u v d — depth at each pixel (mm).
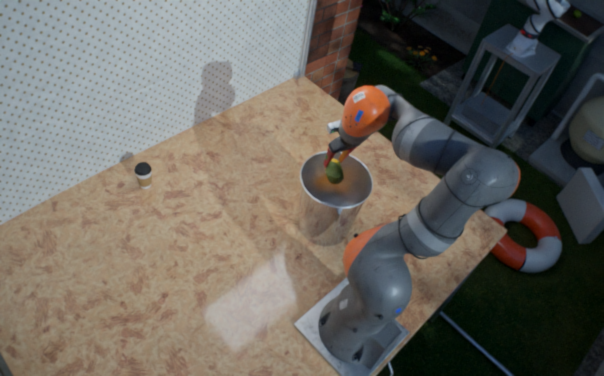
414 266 1865
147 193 1910
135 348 1510
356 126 1364
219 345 1557
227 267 1746
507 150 3766
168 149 2077
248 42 2111
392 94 1379
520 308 2845
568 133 3948
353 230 1935
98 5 1483
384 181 2137
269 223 1899
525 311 2835
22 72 1427
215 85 2129
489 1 4209
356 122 1351
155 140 2069
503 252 2959
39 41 1407
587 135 3428
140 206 1865
